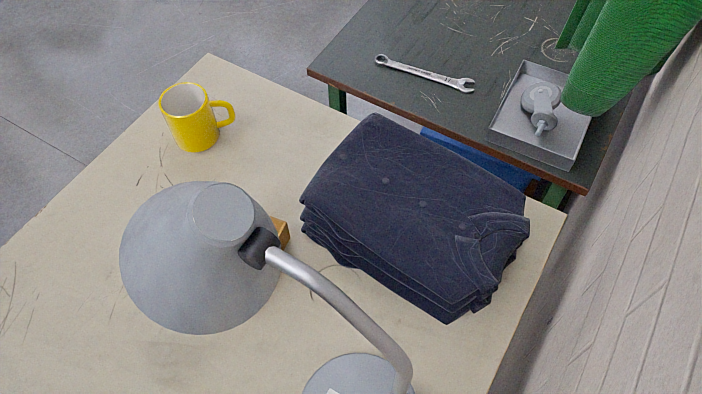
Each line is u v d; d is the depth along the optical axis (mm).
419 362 740
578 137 998
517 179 1536
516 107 1039
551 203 1064
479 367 736
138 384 727
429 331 764
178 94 911
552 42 1139
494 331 763
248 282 430
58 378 733
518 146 969
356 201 781
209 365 740
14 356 749
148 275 421
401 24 1173
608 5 751
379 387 701
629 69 808
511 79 1082
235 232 367
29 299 794
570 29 926
